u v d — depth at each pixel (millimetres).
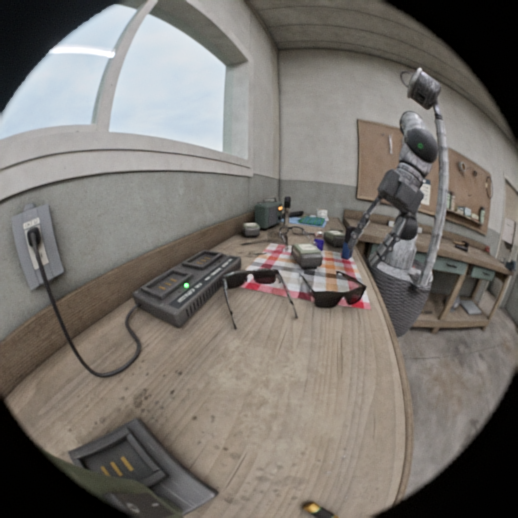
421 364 797
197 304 356
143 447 82
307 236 917
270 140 1302
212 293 410
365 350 244
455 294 844
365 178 1390
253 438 131
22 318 105
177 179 501
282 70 1200
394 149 1145
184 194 548
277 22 563
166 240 509
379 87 906
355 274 509
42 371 104
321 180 1591
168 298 333
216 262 504
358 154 1347
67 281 225
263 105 1033
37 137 81
